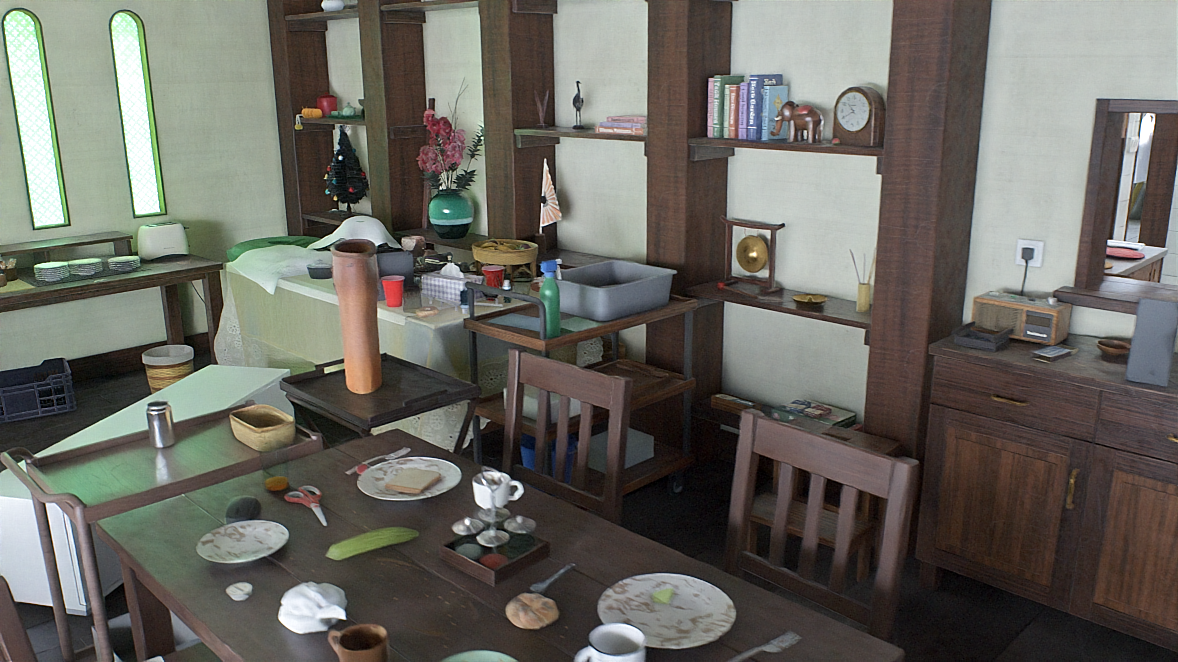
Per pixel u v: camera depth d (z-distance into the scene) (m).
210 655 2.082
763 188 3.811
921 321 3.142
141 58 5.377
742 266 3.835
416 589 1.795
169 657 2.074
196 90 5.571
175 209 5.617
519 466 2.670
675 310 3.600
